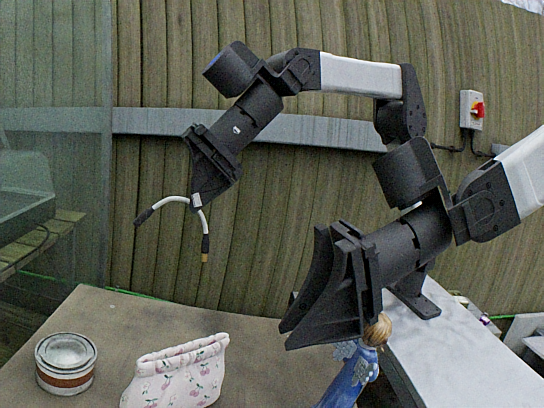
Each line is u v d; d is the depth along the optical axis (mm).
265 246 1072
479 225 100
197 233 1200
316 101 906
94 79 1309
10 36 1467
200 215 446
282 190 1015
